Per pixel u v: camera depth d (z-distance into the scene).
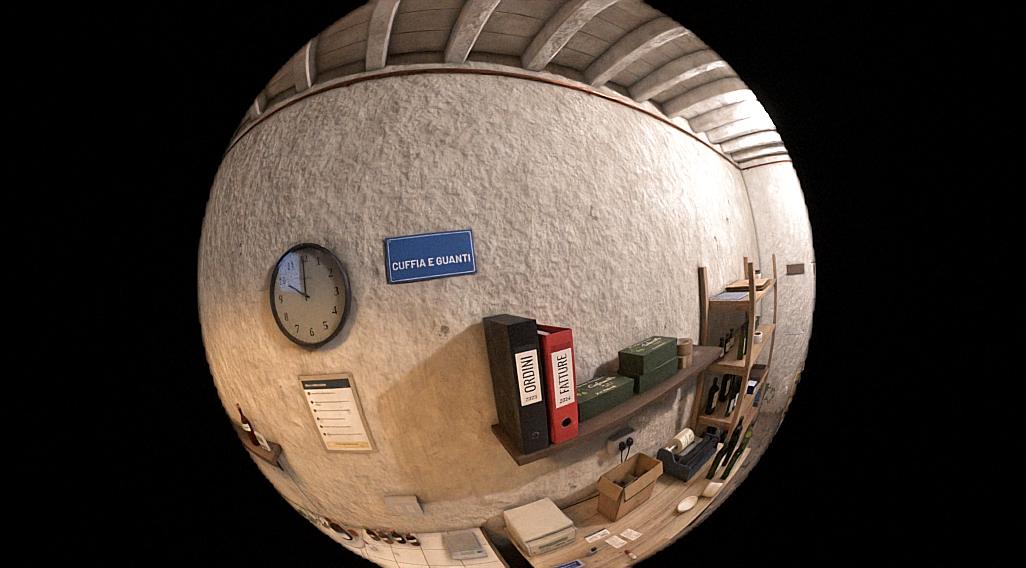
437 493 0.771
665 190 1.200
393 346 0.768
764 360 1.717
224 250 0.514
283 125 0.604
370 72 0.730
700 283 1.266
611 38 0.739
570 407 0.695
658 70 0.902
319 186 0.693
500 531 0.838
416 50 0.779
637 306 1.084
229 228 0.524
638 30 0.585
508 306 0.892
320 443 0.642
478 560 0.545
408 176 0.797
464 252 0.845
